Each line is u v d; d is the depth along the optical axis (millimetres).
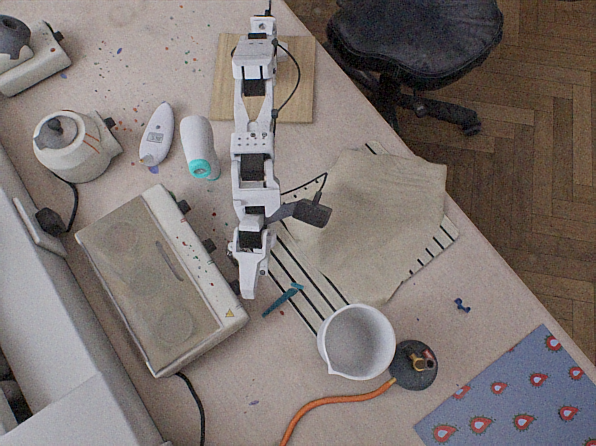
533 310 724
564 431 668
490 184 1671
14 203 685
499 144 1720
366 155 775
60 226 713
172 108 841
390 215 749
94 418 273
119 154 813
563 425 670
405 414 679
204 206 781
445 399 685
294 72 851
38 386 595
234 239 594
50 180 798
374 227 744
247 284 589
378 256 747
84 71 867
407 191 764
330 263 742
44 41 833
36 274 641
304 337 714
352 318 703
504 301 728
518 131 1737
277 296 734
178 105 842
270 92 625
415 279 740
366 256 747
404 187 766
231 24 897
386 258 746
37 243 667
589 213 1634
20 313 624
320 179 791
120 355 708
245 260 590
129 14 907
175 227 695
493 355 703
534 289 1553
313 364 701
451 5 1204
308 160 806
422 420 674
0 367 736
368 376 578
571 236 1609
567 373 692
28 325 619
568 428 669
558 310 1531
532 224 1623
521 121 1750
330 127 826
